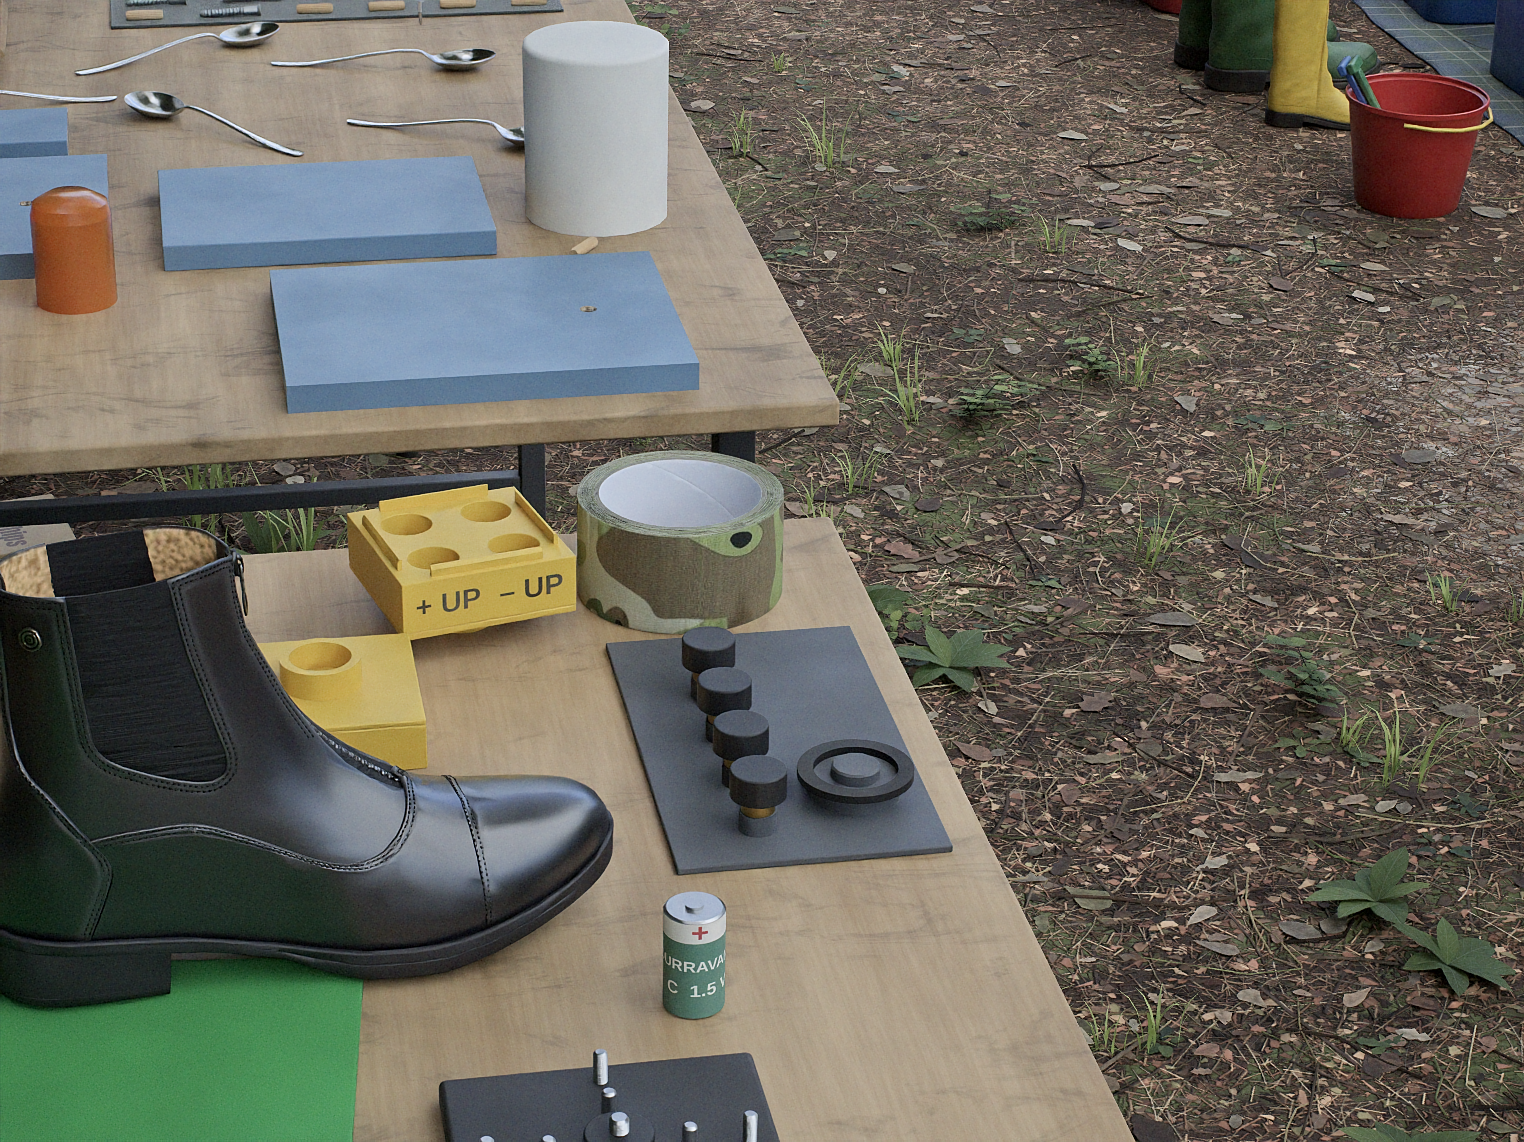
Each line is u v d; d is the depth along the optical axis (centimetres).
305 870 138.1
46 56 261.9
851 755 155.9
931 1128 132.1
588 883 144.3
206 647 134.2
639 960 143.0
